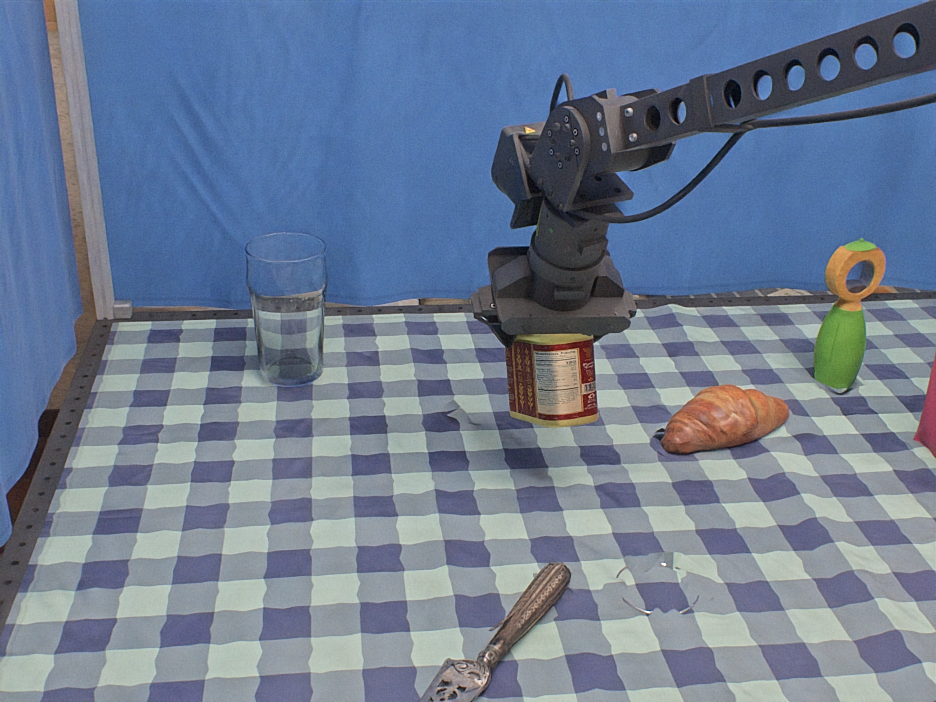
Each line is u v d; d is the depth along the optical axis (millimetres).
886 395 1228
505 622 846
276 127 1296
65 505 995
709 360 1293
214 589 898
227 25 1232
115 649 832
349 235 1362
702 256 1443
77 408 1151
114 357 1254
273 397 1181
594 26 1298
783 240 1463
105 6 1217
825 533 981
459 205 1375
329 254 1379
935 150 1422
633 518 1004
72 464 1055
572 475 1060
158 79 1259
